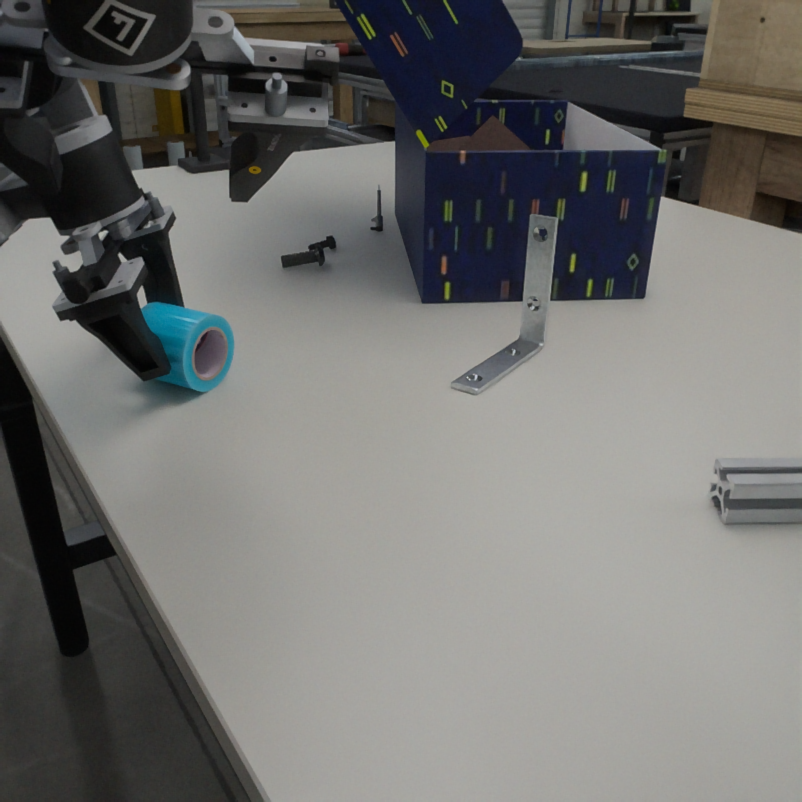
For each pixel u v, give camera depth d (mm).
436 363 583
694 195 1354
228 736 297
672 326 649
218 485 441
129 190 480
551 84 1559
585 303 693
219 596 362
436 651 334
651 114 1228
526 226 663
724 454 475
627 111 1262
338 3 577
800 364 587
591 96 1405
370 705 309
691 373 572
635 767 285
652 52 2063
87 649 1376
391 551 392
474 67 593
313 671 324
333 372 568
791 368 581
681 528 410
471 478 450
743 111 1043
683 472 457
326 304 685
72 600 1314
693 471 458
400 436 490
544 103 902
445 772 283
